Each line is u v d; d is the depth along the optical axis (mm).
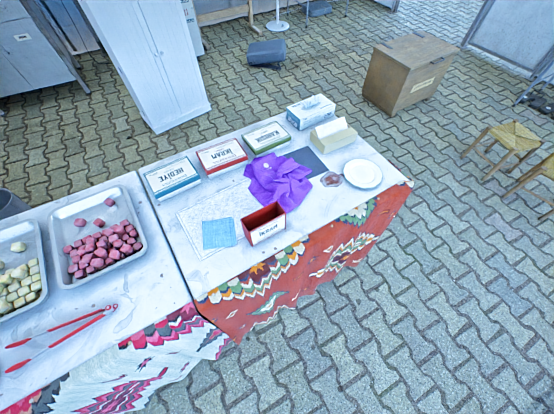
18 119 2346
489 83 2816
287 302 1325
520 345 1402
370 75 2414
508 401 1269
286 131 1133
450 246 1724
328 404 1242
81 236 892
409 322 1455
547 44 2677
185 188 1002
